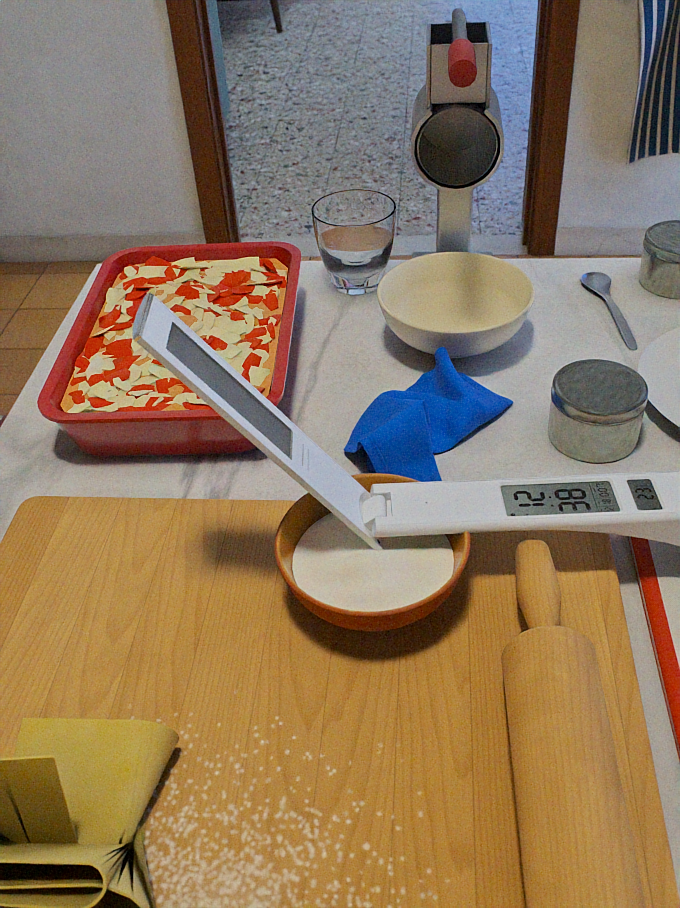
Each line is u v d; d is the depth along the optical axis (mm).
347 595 578
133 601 629
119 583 643
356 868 476
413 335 814
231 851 486
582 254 2533
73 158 2491
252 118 3536
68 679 581
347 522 585
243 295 885
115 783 497
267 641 595
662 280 914
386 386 835
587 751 460
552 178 2395
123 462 774
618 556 657
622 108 2271
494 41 4128
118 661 590
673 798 513
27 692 575
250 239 2732
